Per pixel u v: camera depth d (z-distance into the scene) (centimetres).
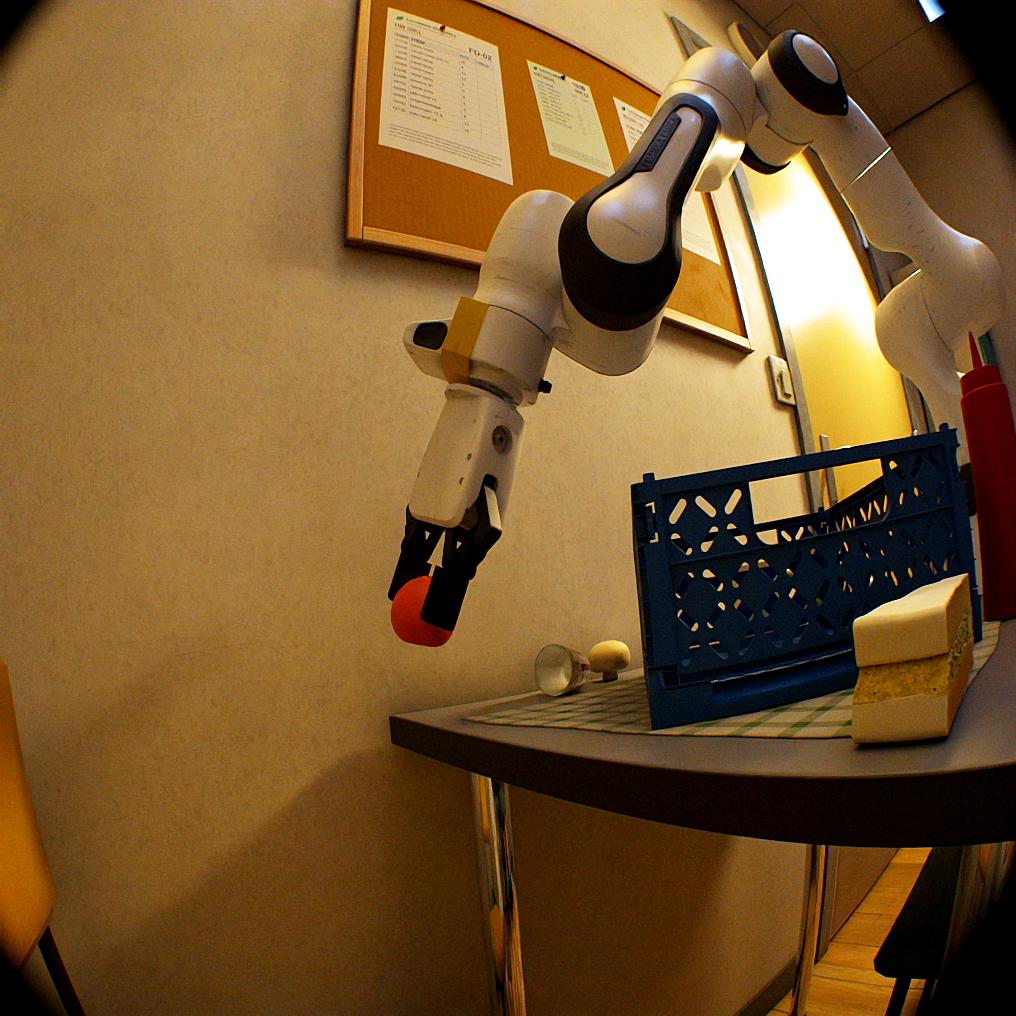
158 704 45.3
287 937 46.0
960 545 27.4
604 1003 61.6
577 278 42.1
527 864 60.7
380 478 61.0
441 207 70.3
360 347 62.5
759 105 53.9
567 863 63.3
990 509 30.7
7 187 41.8
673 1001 67.4
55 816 36.8
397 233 65.5
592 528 74.1
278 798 49.2
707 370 94.1
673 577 33.3
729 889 76.8
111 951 35.9
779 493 99.8
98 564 44.6
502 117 79.8
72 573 42.9
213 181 56.4
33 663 39.1
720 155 47.9
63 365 45.0
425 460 53.5
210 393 53.1
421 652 59.7
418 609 47.8
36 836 26.4
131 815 41.3
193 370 52.5
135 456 48.2
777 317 111.7
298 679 52.8
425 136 71.4
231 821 46.3
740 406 97.6
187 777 45.2
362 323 63.1
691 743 27.4
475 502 49.9
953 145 195.1
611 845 66.9
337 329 61.5
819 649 30.4
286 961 45.2
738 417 96.6
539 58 88.7
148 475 48.6
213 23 58.8
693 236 99.2
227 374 54.4
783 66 47.6
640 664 74.3
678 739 29.0
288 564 54.4
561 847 63.3
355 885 50.8
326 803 51.5
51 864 35.1
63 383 44.8
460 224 71.3
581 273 41.7
